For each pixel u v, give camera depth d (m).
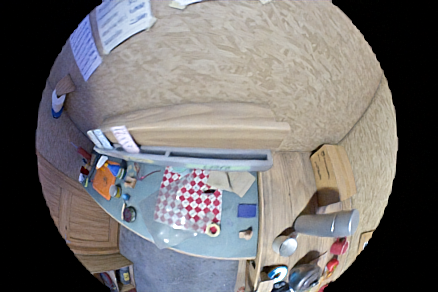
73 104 0.224
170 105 0.326
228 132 0.201
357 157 0.215
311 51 0.123
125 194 0.428
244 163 0.227
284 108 0.294
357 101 0.143
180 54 0.189
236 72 0.226
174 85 0.264
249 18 0.108
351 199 0.191
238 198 0.439
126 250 0.607
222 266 0.649
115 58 0.151
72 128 0.372
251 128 0.186
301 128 0.354
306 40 0.106
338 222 0.090
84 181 0.425
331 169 0.284
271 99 0.277
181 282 0.450
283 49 0.150
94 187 0.432
